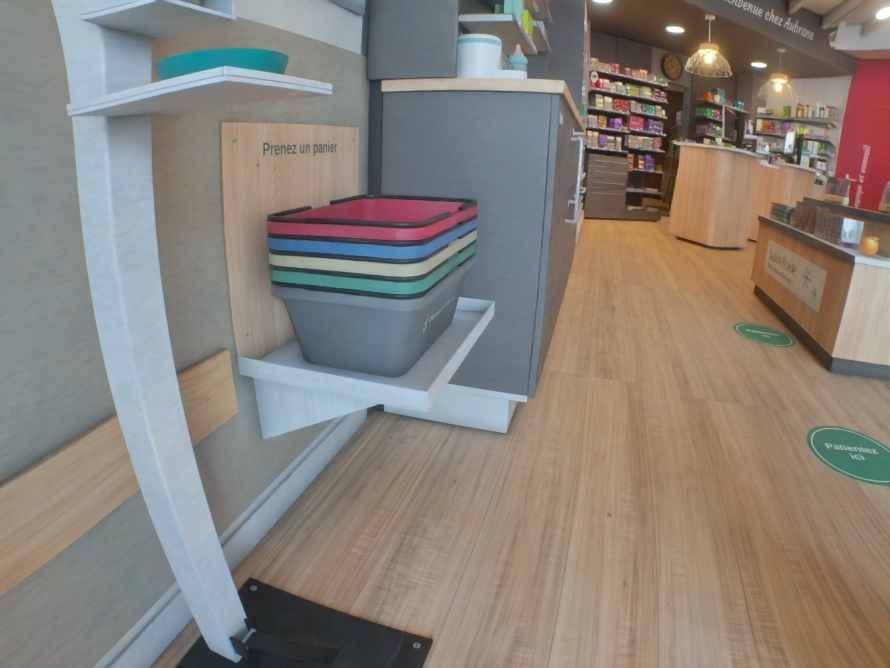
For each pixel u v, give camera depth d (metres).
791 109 5.828
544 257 1.147
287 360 0.877
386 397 0.746
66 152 0.428
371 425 1.359
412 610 0.781
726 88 6.268
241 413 0.840
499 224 1.149
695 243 4.683
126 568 0.569
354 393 0.761
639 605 0.780
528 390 1.274
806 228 2.136
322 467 1.152
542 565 0.890
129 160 0.389
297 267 0.765
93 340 0.512
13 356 0.403
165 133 0.569
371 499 1.065
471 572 0.873
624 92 5.432
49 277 0.437
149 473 0.494
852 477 1.079
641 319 2.308
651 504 1.055
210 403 0.733
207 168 0.668
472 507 1.054
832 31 4.569
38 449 0.437
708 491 1.087
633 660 0.667
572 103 1.302
